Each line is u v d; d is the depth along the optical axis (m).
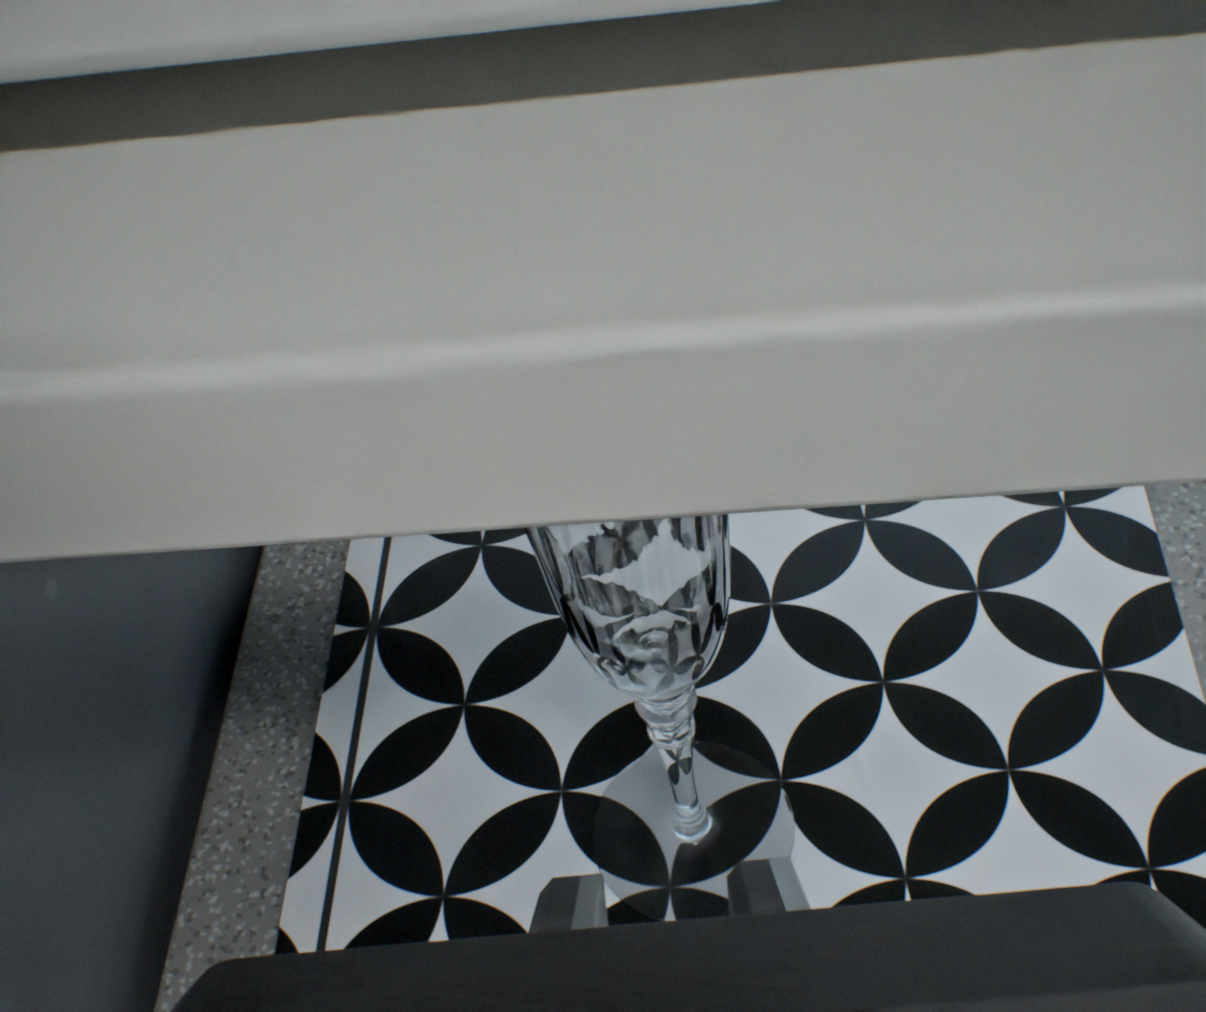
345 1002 0.128
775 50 0.116
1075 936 0.128
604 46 0.119
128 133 0.120
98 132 0.120
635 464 0.105
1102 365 0.097
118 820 0.530
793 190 0.104
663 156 0.108
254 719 0.593
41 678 0.484
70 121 0.122
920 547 0.603
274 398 0.100
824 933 0.134
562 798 0.547
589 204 0.106
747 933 0.135
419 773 0.563
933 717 0.550
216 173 0.114
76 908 0.495
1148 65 0.108
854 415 0.101
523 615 0.607
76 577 0.512
